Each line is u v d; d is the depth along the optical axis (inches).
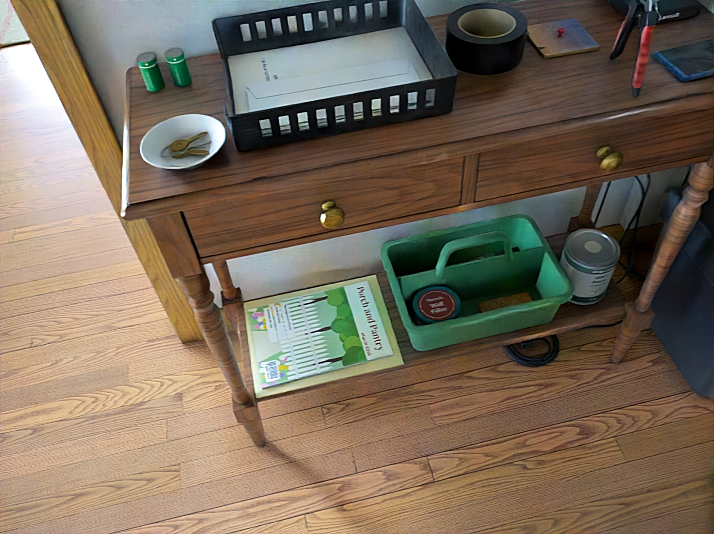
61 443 54.29
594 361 56.50
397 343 50.48
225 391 56.70
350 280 54.86
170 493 50.83
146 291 64.98
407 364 49.26
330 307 52.81
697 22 37.23
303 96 33.88
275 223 33.46
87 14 36.17
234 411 46.64
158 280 53.15
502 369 56.51
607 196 59.06
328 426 53.87
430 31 34.01
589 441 51.63
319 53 37.09
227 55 37.59
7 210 74.46
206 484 51.14
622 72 34.33
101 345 60.83
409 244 52.43
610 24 37.65
